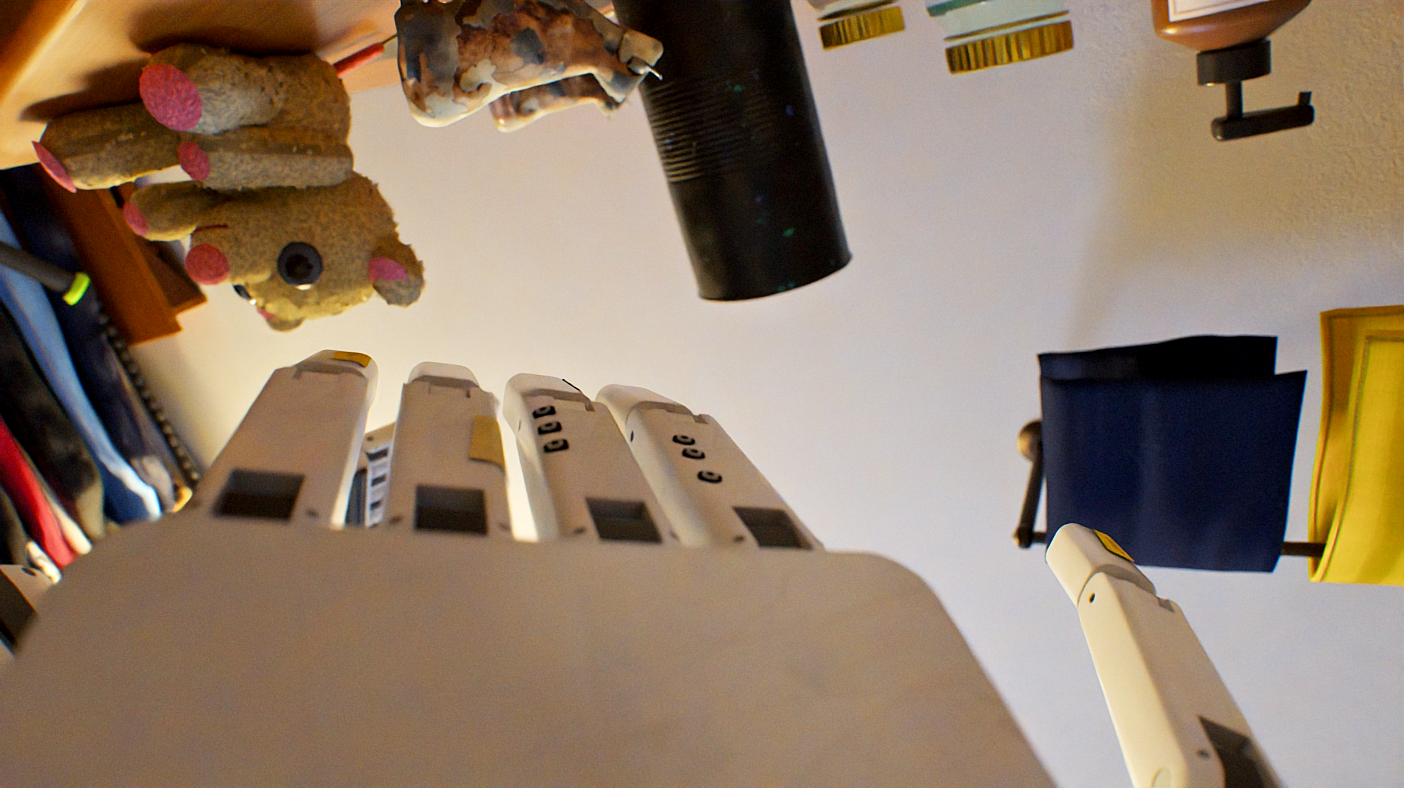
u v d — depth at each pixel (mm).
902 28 403
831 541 750
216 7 229
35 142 277
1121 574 127
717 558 70
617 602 62
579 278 743
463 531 77
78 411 1074
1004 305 547
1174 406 369
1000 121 484
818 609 68
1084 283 509
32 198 1022
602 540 83
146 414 1619
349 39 344
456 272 829
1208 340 393
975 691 65
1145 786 83
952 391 604
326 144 320
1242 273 451
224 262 306
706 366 719
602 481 94
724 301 427
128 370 1197
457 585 58
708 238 413
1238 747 85
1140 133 443
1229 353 388
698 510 98
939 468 645
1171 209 456
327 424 90
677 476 107
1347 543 359
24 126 279
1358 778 577
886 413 645
